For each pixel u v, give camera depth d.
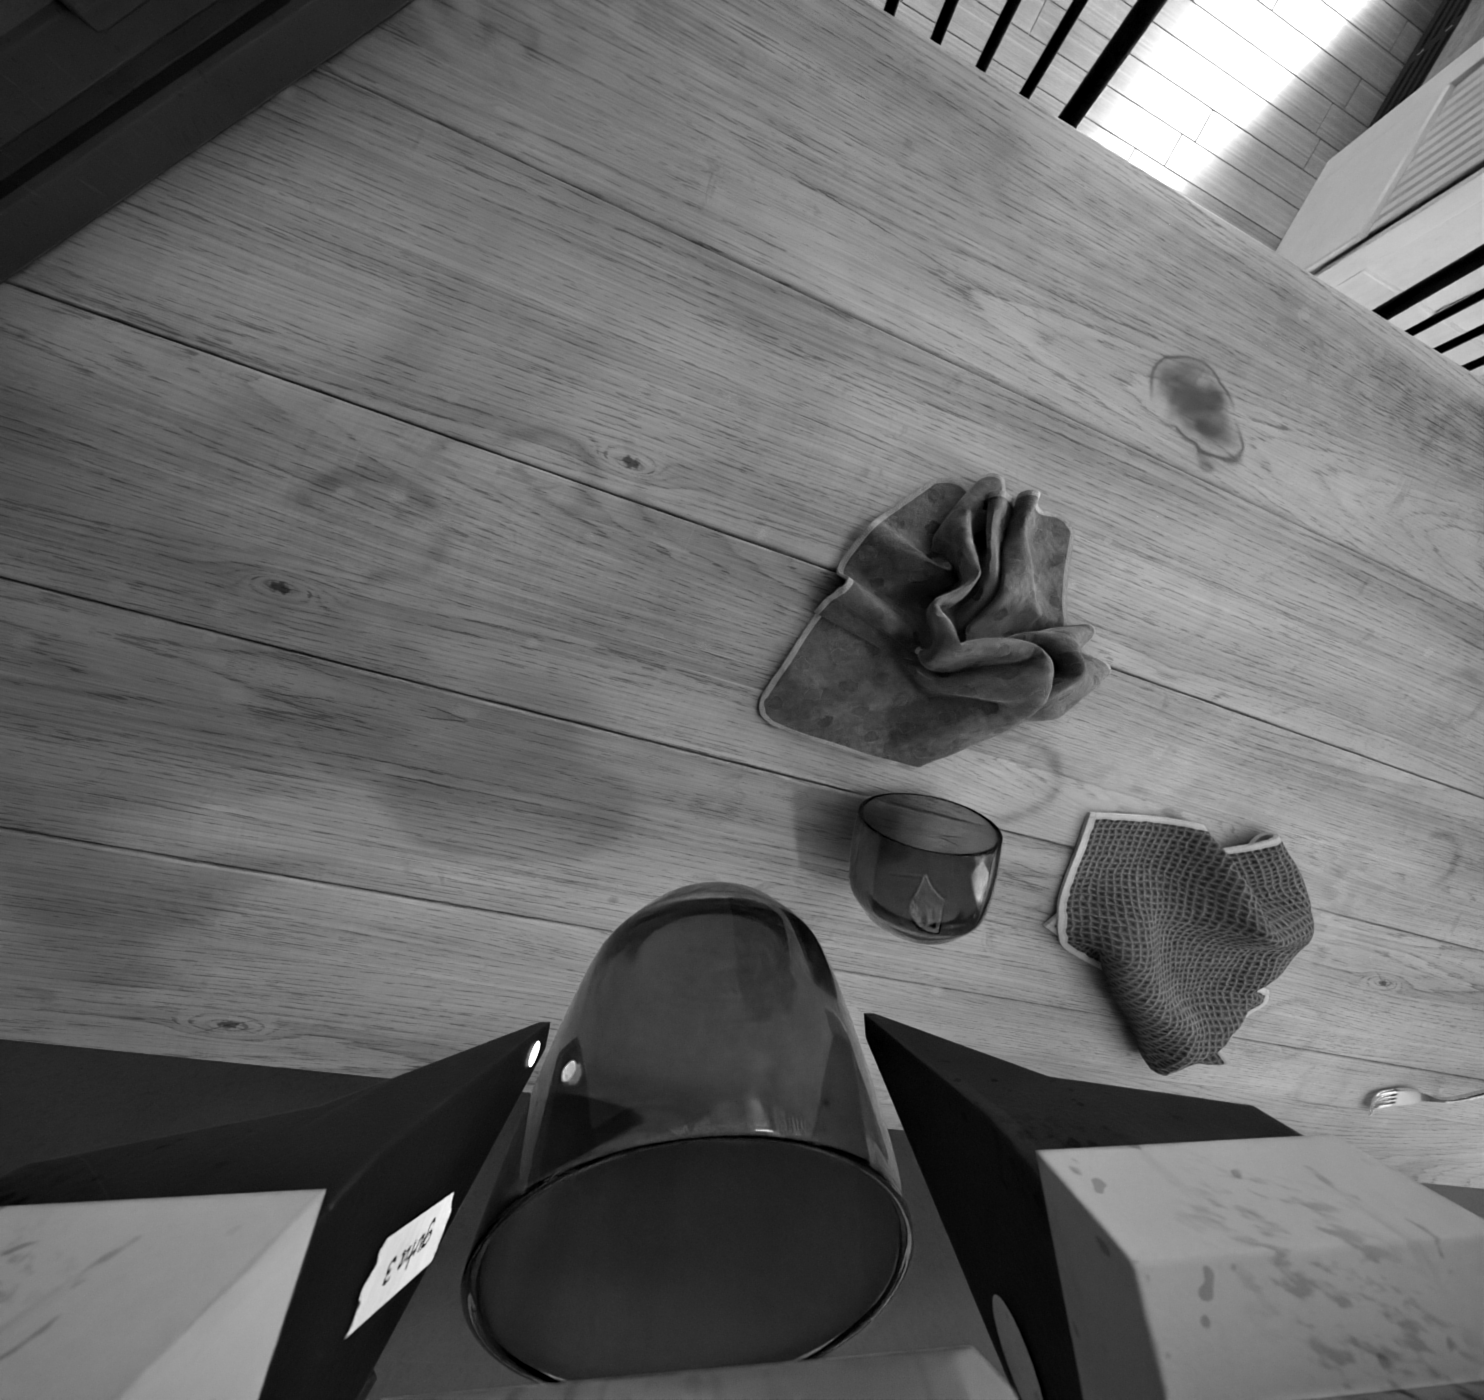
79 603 0.198
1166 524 0.264
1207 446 0.258
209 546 0.201
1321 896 0.337
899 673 0.254
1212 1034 0.308
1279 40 0.919
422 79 0.182
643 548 0.226
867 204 0.212
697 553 0.230
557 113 0.190
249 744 0.218
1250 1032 0.354
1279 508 0.272
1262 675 0.293
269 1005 0.243
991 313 0.229
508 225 0.195
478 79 0.184
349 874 0.236
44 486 0.189
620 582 0.228
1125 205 0.228
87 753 0.209
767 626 0.242
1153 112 0.911
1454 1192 0.846
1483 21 0.819
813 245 0.212
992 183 0.218
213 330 0.188
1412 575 0.295
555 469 0.215
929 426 0.235
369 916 0.241
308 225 0.186
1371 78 0.958
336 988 0.246
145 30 0.149
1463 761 0.332
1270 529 0.274
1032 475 0.247
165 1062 0.515
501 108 0.187
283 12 0.162
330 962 0.243
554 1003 0.266
